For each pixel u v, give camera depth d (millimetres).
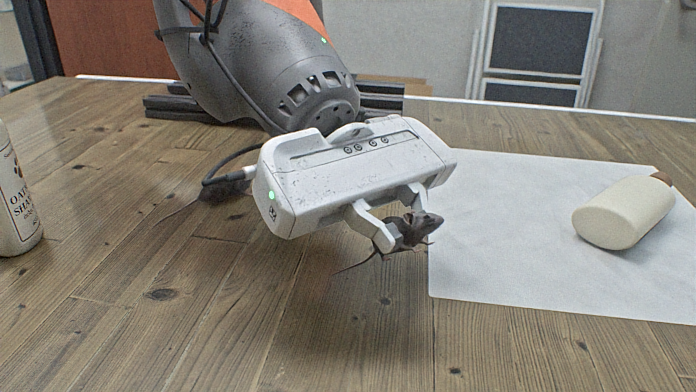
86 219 566
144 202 607
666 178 619
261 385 362
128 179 664
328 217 375
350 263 504
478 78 1791
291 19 426
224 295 453
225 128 851
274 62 408
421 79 1930
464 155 768
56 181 653
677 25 1407
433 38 1857
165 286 462
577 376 375
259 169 352
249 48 415
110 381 359
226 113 448
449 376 374
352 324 423
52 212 578
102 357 379
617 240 513
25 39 1923
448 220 586
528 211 611
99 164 705
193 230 552
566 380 371
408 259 513
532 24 1669
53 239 526
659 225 587
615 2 1671
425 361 387
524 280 483
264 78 410
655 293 468
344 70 425
